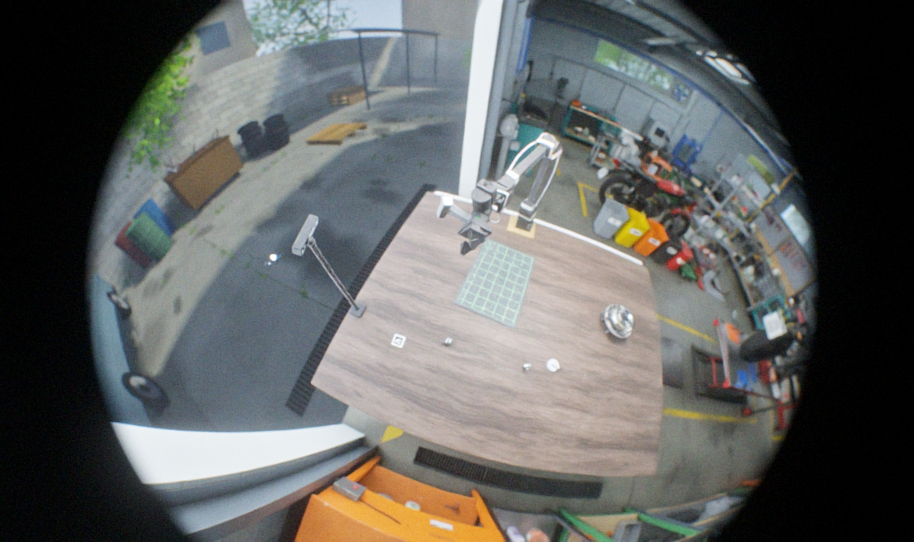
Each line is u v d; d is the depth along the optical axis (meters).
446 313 0.943
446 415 0.727
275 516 0.407
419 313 0.935
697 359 1.619
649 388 0.768
